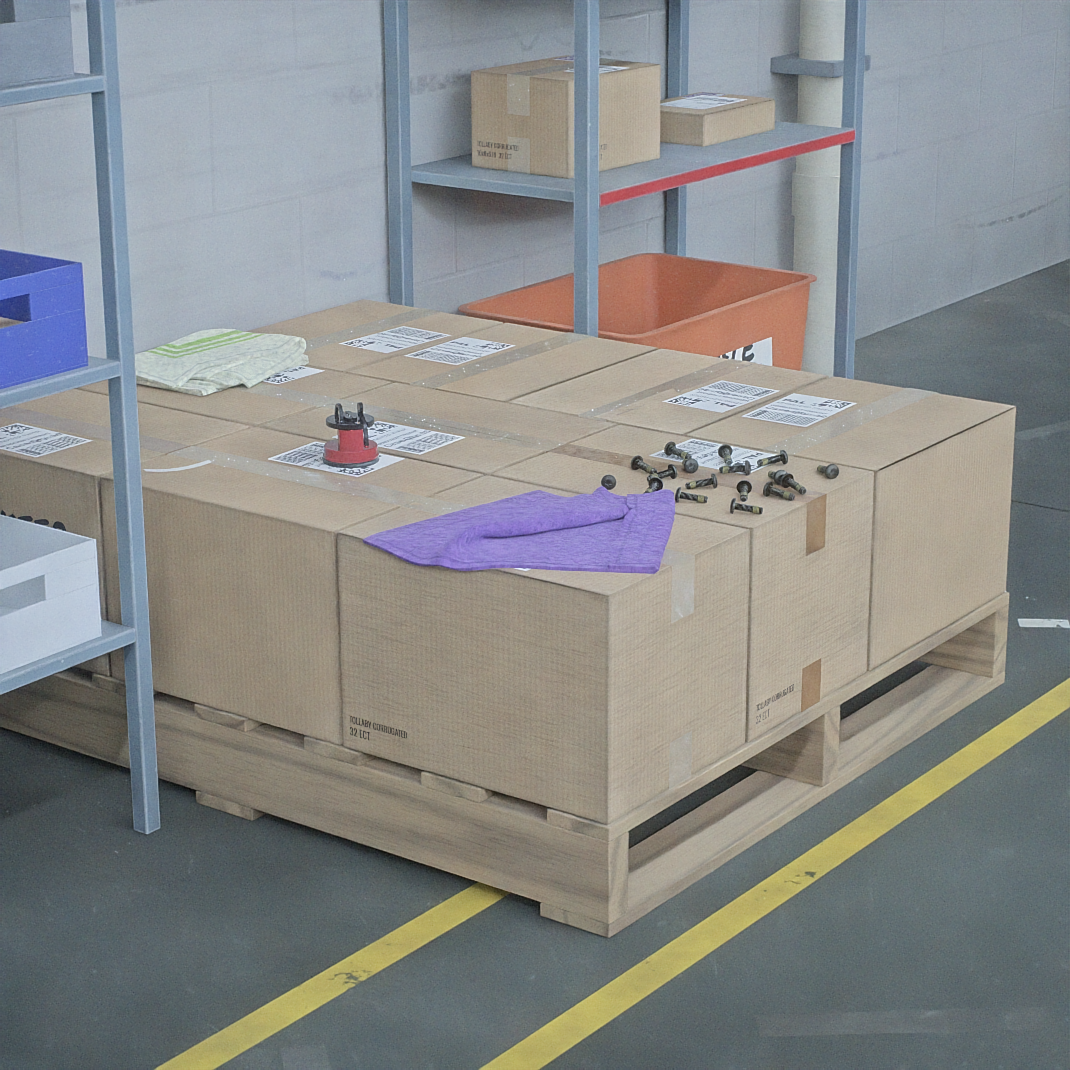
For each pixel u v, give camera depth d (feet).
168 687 10.797
